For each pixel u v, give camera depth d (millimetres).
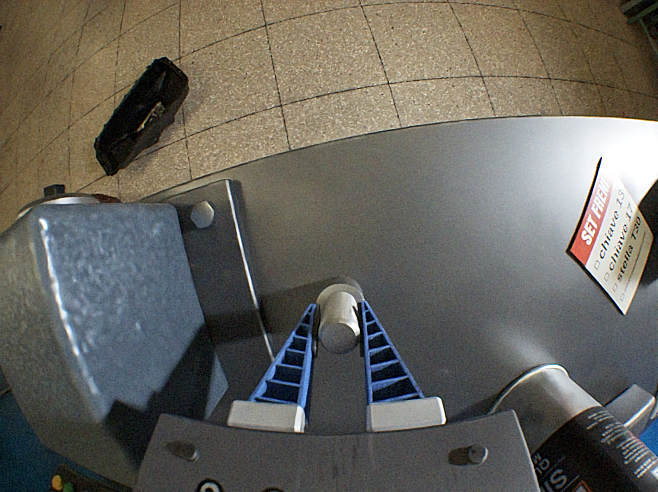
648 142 156
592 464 76
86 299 87
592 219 172
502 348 192
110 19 916
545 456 113
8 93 999
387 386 102
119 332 102
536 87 870
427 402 86
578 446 96
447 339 193
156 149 991
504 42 854
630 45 726
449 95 908
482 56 874
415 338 194
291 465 60
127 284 115
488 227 182
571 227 177
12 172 1063
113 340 96
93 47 941
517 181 177
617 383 190
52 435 81
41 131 1014
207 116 966
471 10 844
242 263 182
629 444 66
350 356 198
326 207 187
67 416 75
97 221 101
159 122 895
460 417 201
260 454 63
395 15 876
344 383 201
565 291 183
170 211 167
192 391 143
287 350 122
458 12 852
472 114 911
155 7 905
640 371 186
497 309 188
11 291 69
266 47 922
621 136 161
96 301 92
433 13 862
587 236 174
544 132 170
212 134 973
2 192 1090
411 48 893
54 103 990
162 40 930
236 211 183
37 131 1016
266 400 96
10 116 1019
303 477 57
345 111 940
